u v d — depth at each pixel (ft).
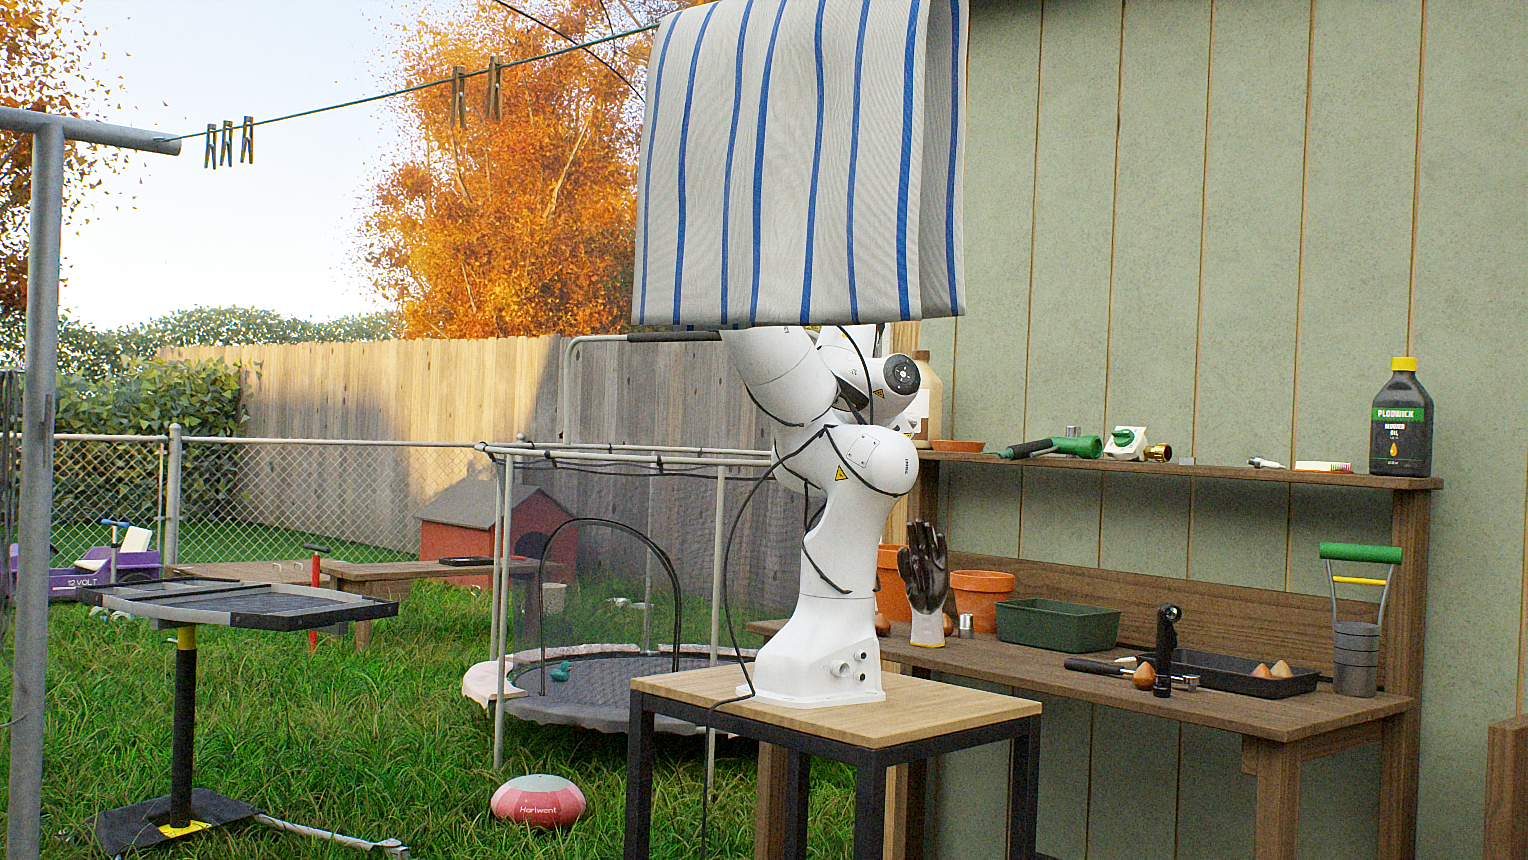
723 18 4.305
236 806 13.146
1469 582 7.645
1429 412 7.530
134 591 12.529
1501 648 7.518
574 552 15.338
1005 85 10.047
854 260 3.856
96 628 22.959
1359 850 8.051
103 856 11.830
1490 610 7.563
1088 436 9.032
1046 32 9.796
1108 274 9.377
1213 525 8.771
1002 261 10.029
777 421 6.440
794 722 6.052
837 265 3.921
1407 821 7.684
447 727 16.195
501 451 15.649
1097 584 9.221
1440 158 7.812
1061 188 9.671
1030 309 9.859
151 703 17.806
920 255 3.854
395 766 15.427
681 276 4.376
